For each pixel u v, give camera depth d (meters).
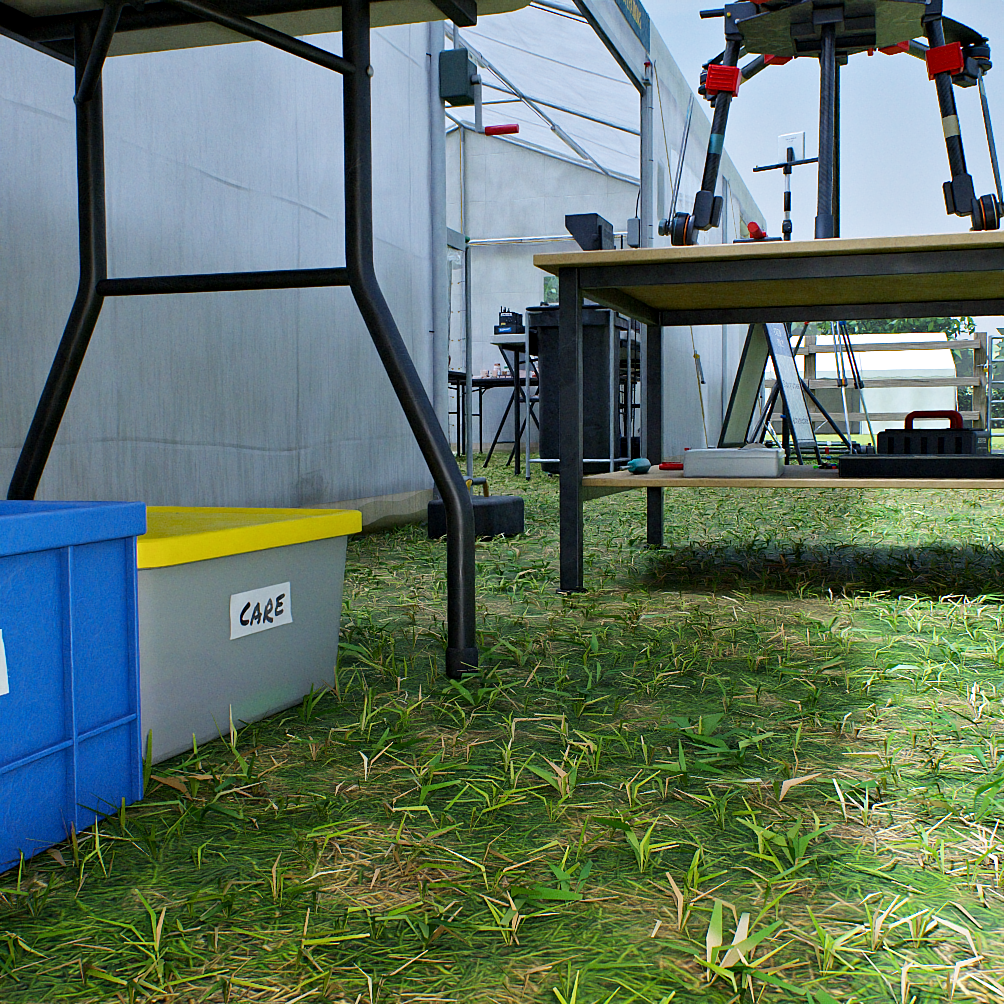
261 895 0.652
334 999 0.532
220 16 1.148
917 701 1.102
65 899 0.648
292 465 2.446
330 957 0.574
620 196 12.127
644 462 2.012
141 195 1.941
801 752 0.931
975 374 12.699
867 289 2.126
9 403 1.654
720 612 1.644
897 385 12.888
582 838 0.702
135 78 1.921
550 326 5.733
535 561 2.173
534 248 12.373
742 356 5.549
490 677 1.167
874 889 0.654
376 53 2.825
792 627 1.516
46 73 1.718
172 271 2.030
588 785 0.849
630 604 1.725
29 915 0.627
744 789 0.807
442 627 1.480
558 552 2.411
